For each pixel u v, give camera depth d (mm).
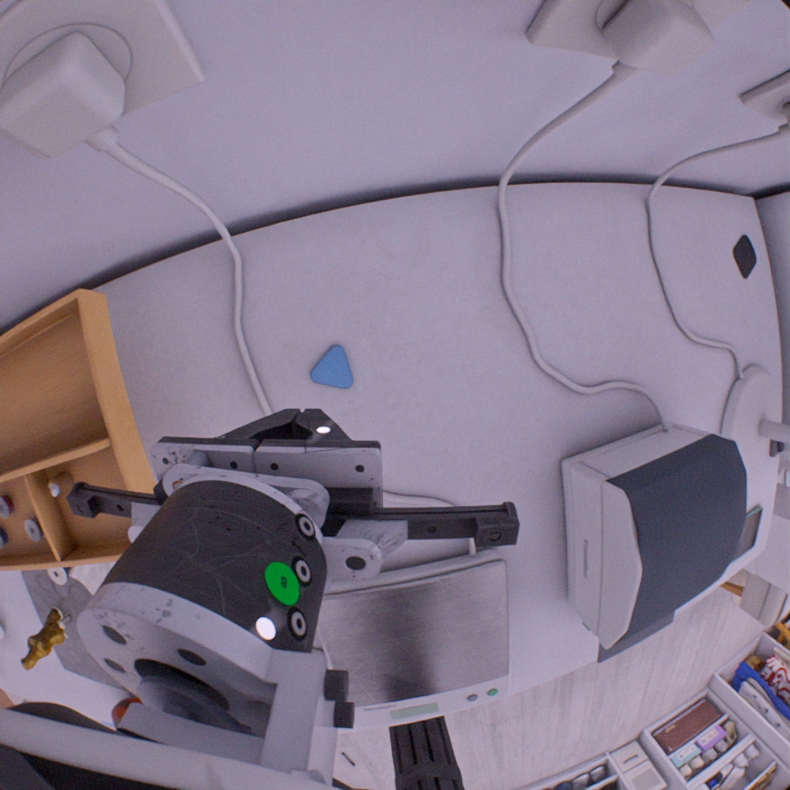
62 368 214
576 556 317
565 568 348
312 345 299
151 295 280
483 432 320
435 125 204
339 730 355
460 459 321
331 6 89
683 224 316
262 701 61
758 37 61
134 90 91
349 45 116
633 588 224
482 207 297
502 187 275
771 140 136
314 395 304
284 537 92
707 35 61
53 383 214
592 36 101
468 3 94
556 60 134
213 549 75
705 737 1158
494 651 321
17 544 223
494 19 105
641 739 1481
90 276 276
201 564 70
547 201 301
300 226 286
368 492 127
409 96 166
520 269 306
